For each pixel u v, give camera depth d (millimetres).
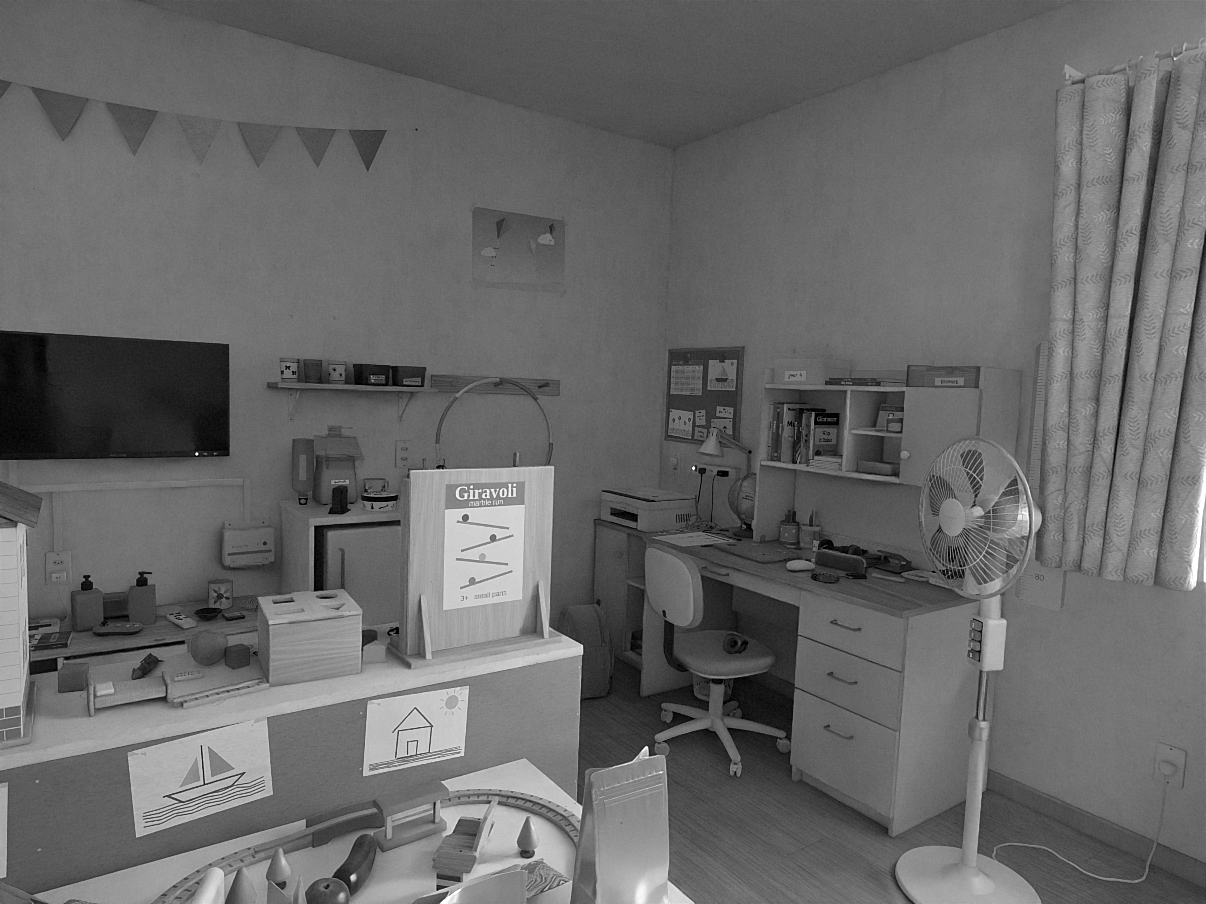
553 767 1712
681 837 2371
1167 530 1963
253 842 1310
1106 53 2397
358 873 1167
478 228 3512
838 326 3252
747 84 3224
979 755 2105
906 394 2684
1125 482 2003
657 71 3128
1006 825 2509
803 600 2670
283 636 1429
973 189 2757
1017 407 2609
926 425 2623
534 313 3721
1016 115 2628
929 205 2899
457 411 3538
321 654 1468
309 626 1451
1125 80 2043
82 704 1322
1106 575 2040
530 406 3756
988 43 2703
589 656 3350
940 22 2636
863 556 2919
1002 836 2444
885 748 2408
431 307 3420
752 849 2322
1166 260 1931
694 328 4004
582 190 3811
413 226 3340
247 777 1338
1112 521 2029
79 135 2641
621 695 3458
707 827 2431
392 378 3283
